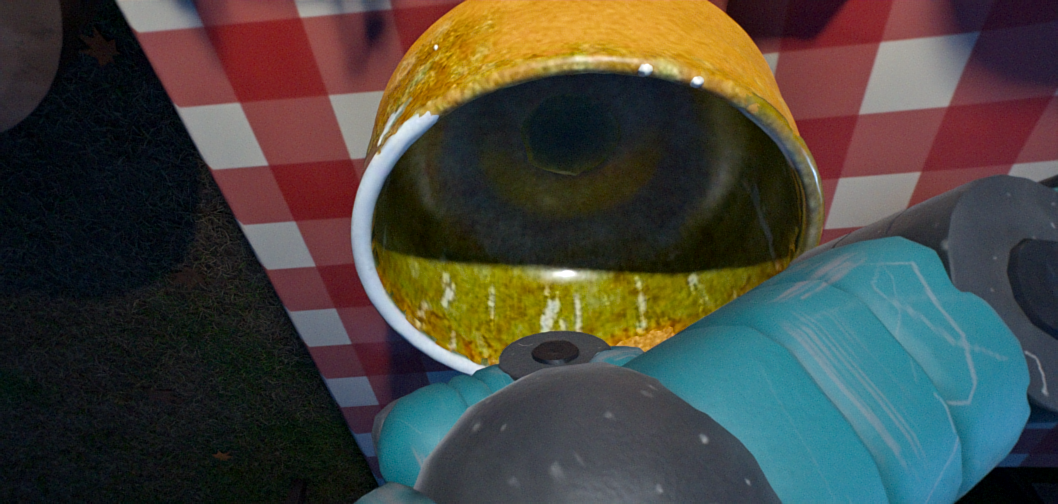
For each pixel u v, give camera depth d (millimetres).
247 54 221
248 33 216
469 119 222
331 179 258
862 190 262
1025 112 237
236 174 256
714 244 232
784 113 161
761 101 148
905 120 239
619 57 141
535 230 255
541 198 247
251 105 235
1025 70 226
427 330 213
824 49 220
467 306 234
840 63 223
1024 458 405
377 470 422
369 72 226
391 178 213
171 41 218
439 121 219
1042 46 220
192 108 236
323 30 215
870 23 214
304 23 214
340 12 211
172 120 1300
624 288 250
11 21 516
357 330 323
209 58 222
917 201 265
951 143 246
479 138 228
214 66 225
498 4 165
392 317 201
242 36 217
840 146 247
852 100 233
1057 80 229
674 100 217
